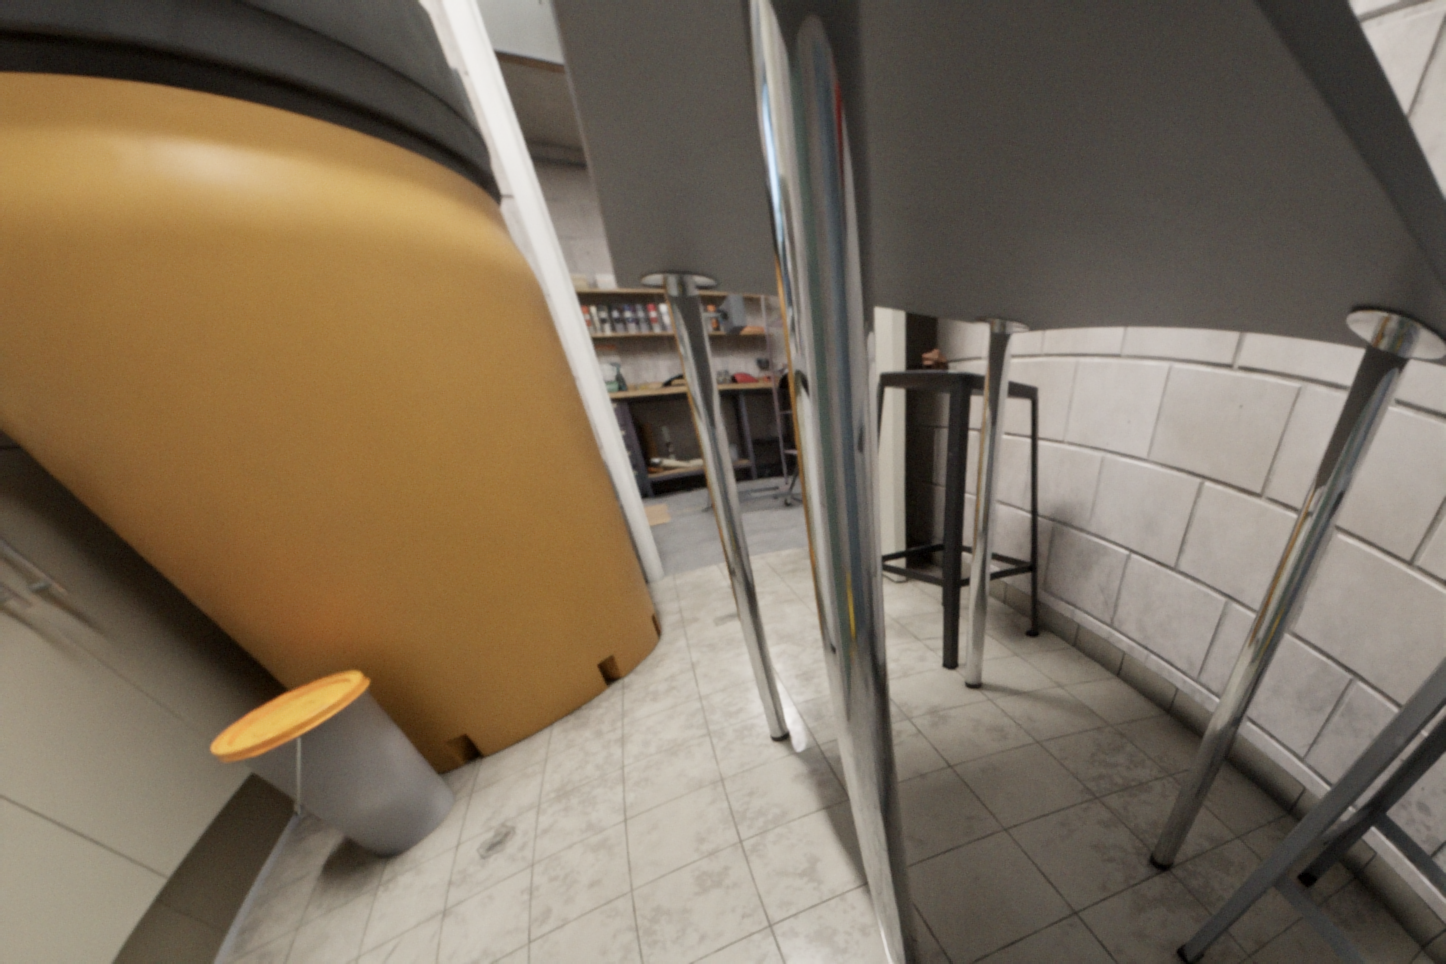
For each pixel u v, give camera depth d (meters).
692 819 0.698
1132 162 0.106
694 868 0.647
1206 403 0.574
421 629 0.477
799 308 0.094
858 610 0.215
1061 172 0.120
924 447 1.227
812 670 0.995
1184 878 0.781
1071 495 0.931
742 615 0.603
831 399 0.124
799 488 2.781
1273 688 0.833
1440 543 0.460
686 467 2.890
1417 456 0.411
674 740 0.805
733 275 0.243
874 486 0.167
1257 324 0.263
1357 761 0.385
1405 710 0.326
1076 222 0.164
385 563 0.379
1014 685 1.047
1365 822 0.677
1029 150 0.106
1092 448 0.809
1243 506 0.658
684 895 0.619
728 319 1.338
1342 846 0.739
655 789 0.725
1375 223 0.104
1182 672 0.997
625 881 0.614
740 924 0.610
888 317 0.702
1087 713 1.020
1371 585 0.576
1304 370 0.436
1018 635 1.224
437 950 0.482
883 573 1.430
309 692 0.382
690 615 1.161
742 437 3.021
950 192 0.142
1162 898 0.749
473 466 0.399
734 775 0.766
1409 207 0.091
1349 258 0.134
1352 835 0.710
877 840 0.370
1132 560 0.920
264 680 0.442
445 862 0.564
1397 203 0.089
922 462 1.281
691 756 0.783
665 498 2.681
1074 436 0.815
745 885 0.645
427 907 0.513
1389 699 0.661
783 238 0.075
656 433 2.589
